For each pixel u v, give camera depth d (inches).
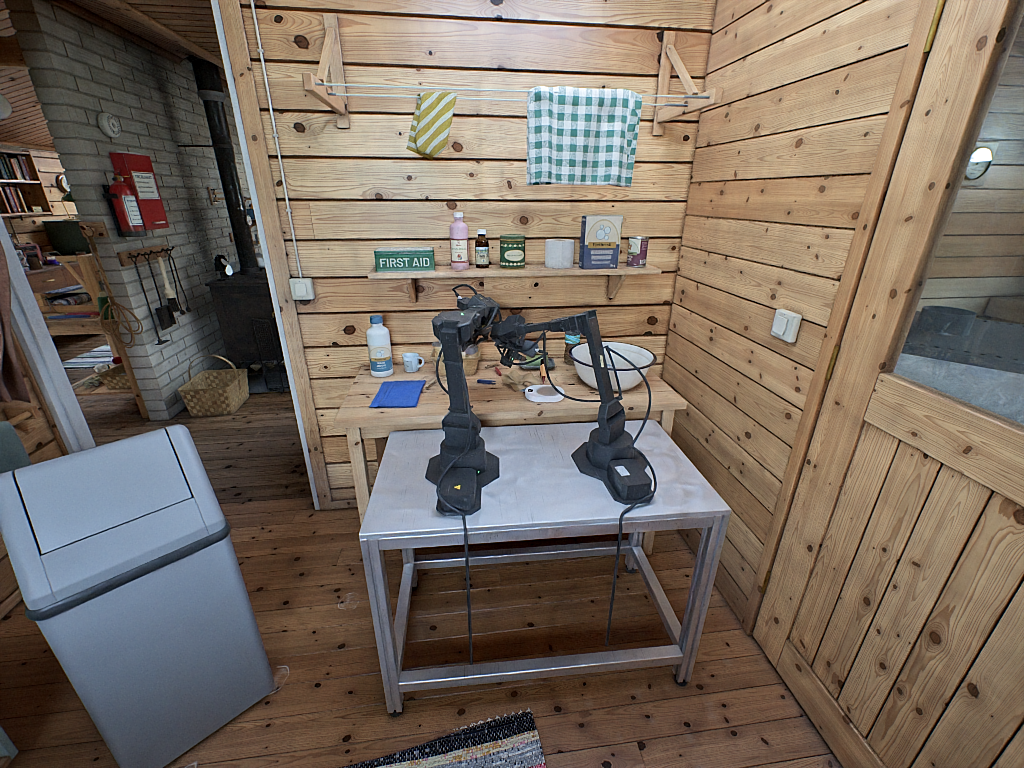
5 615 61.84
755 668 55.42
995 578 31.81
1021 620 30.42
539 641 58.63
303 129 59.85
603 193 68.01
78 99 90.90
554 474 48.57
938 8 33.20
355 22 56.21
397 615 55.94
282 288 66.81
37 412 64.26
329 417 76.26
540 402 60.82
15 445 60.77
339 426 55.85
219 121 121.03
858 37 39.91
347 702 51.47
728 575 63.50
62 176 186.47
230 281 125.94
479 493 44.85
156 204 108.90
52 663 55.56
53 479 37.36
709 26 61.38
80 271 174.40
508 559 65.62
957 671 34.57
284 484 89.97
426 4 56.44
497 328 56.05
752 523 57.68
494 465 49.50
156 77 116.18
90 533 37.25
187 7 77.10
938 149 33.96
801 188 47.16
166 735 44.39
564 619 61.69
